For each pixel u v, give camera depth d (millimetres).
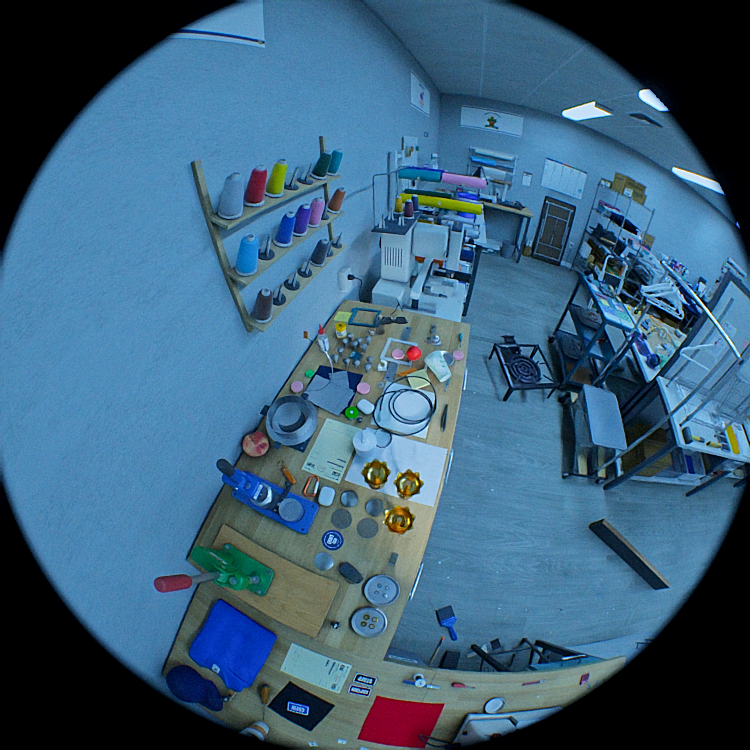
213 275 588
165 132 271
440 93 2467
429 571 1233
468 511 1474
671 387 990
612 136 1700
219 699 262
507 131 2604
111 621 216
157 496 497
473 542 1331
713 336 658
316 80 567
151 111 210
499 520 1407
